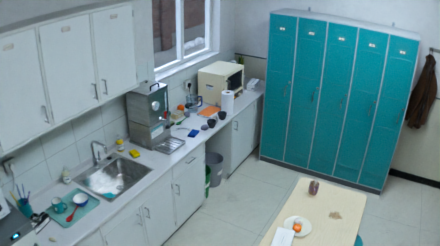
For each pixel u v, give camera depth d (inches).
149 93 100.40
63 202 77.92
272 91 145.59
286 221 85.20
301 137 147.21
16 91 59.77
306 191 97.43
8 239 53.74
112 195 96.12
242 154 154.91
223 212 130.84
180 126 123.62
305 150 148.75
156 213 102.13
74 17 68.21
